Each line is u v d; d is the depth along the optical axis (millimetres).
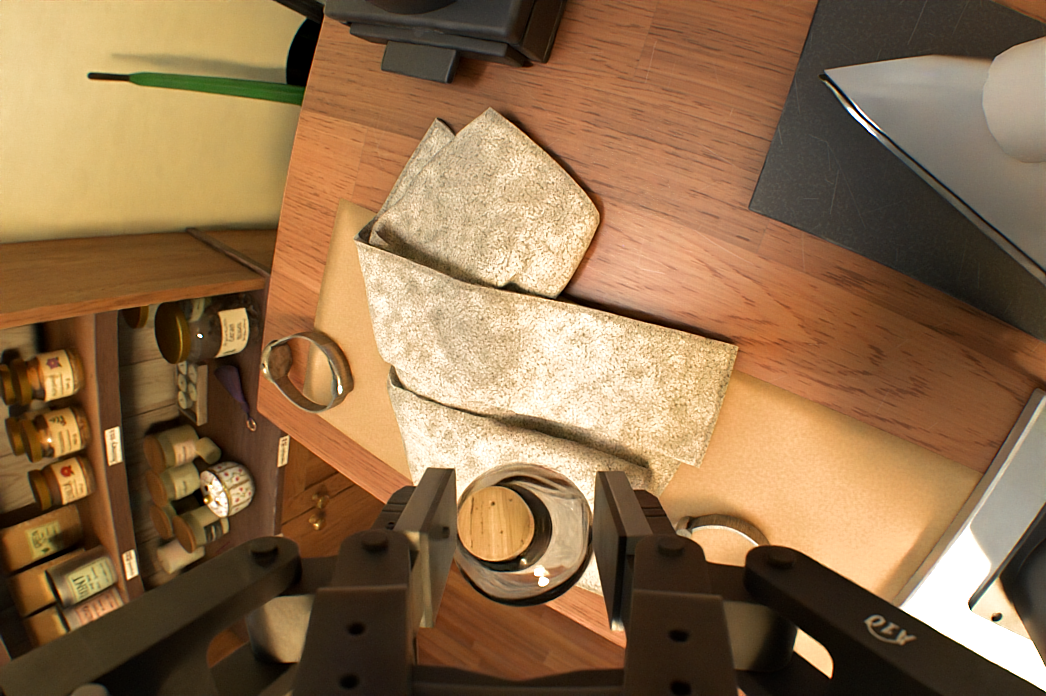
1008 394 187
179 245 795
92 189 678
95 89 612
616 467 257
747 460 247
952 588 199
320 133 323
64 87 566
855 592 68
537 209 249
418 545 93
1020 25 148
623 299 259
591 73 242
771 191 211
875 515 223
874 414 217
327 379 360
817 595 69
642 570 79
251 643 76
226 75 809
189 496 1029
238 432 903
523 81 258
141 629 54
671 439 250
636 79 234
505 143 254
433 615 96
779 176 208
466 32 222
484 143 257
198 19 707
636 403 251
